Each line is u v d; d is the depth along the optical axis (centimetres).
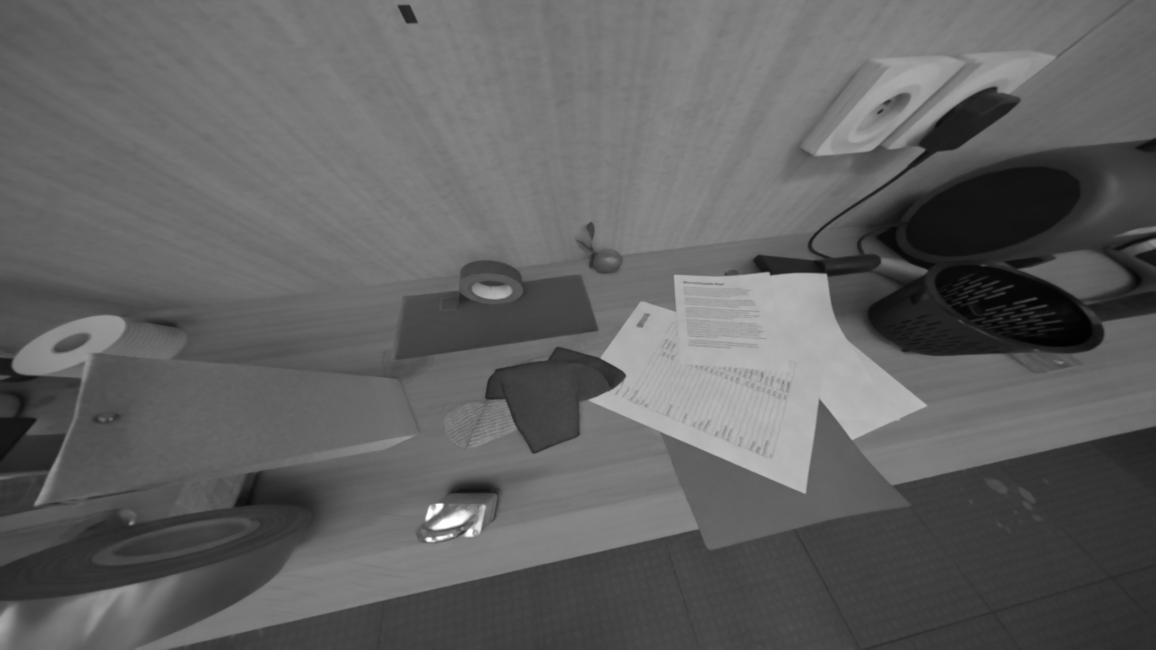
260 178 22.6
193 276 32.3
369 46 16.2
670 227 38.9
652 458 26.8
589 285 39.8
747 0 17.1
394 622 77.5
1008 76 22.5
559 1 15.8
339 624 77.3
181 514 23.4
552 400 28.6
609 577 82.8
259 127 19.2
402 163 23.4
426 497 25.0
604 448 27.3
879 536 88.3
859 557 85.4
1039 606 79.2
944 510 92.3
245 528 20.6
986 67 21.7
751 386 30.7
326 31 15.4
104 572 14.7
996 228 31.7
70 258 27.0
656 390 30.6
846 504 24.5
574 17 16.5
